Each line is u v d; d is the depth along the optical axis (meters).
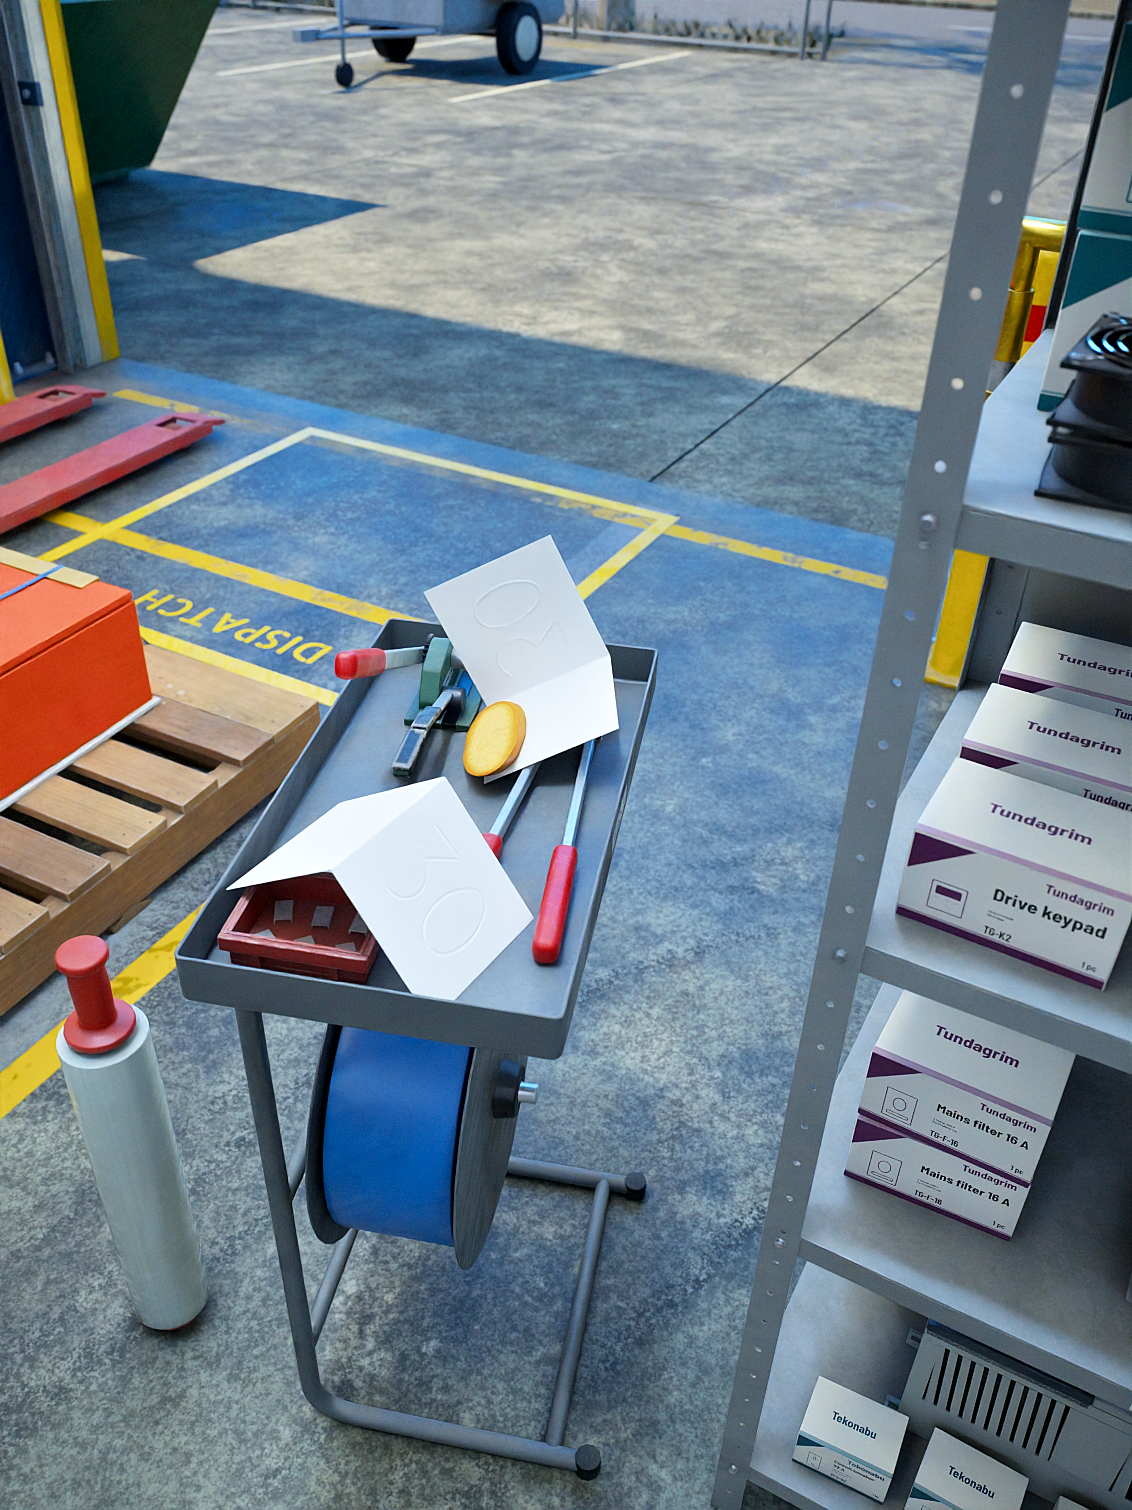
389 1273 1.729
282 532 3.648
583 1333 1.665
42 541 3.556
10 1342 1.631
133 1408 1.566
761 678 3.054
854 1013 2.154
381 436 4.290
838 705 2.964
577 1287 1.699
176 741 2.522
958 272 0.689
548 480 4.018
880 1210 1.196
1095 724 1.066
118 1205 1.477
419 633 1.481
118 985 2.157
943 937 0.968
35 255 4.614
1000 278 0.680
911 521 0.773
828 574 3.527
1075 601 1.200
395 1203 1.330
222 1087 1.984
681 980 2.207
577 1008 2.145
